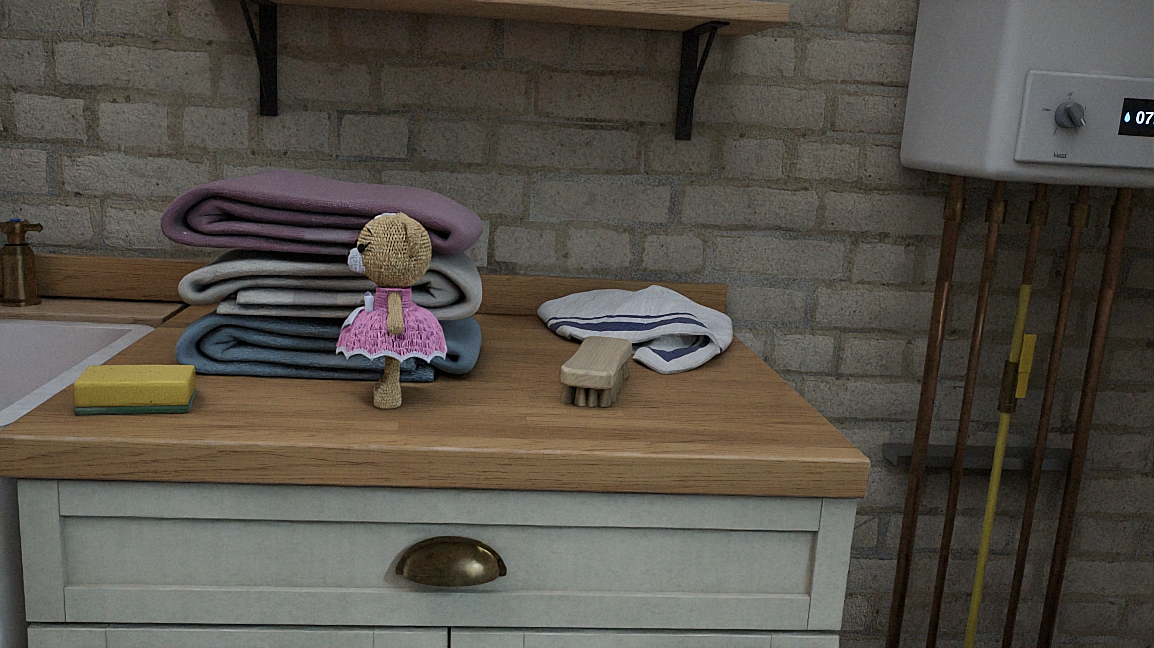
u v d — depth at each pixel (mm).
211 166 1421
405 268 952
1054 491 1647
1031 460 1564
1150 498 1664
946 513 1557
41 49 1365
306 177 1210
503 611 940
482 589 942
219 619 918
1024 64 1192
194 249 1443
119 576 909
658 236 1495
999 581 1674
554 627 962
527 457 896
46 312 1332
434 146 1439
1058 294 1573
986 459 1557
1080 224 1459
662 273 1512
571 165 1460
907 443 1608
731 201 1491
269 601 918
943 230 1458
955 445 1605
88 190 1412
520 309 1478
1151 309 1589
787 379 1565
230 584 920
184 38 1379
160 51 1377
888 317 1553
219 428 902
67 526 894
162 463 868
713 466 913
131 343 1237
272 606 920
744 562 959
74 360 1317
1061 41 1190
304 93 1406
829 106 1476
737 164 1480
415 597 930
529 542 936
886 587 1662
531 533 934
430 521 914
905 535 1552
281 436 891
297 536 915
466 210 1232
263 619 922
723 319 1354
